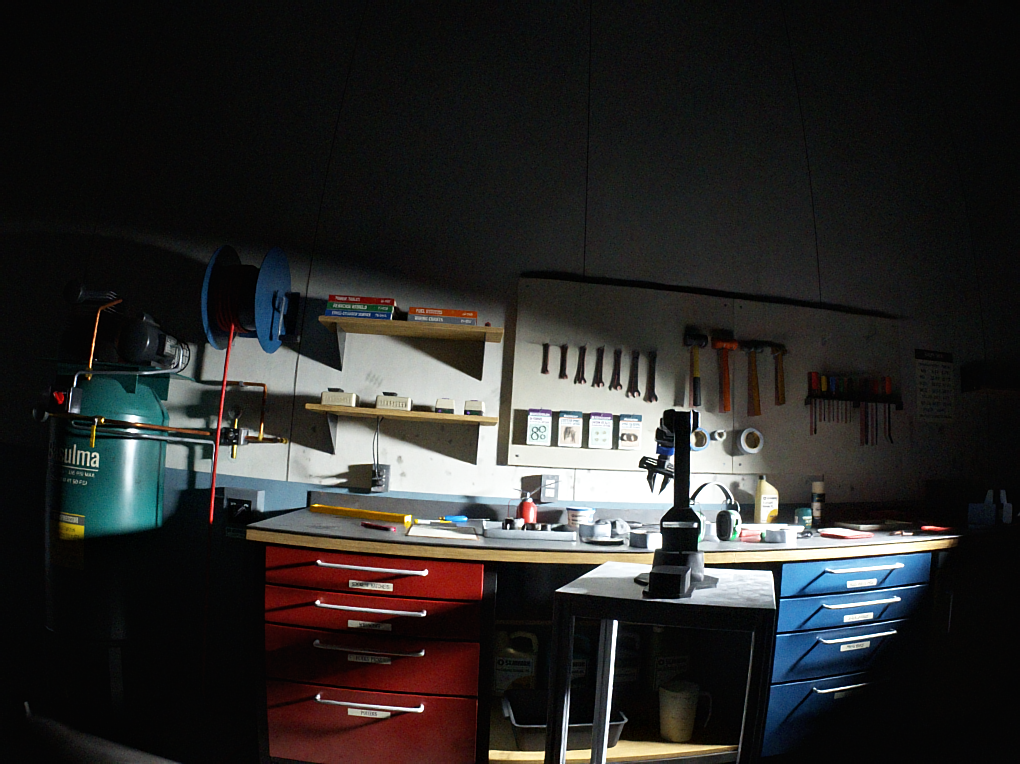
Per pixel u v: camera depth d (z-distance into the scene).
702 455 2.565
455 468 2.459
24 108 2.430
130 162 2.470
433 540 1.716
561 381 2.539
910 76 3.141
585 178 2.721
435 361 2.514
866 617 1.797
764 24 3.030
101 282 2.372
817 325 2.730
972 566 1.878
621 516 2.498
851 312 2.796
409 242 2.577
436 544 1.667
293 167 2.565
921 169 3.018
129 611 1.750
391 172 2.615
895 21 3.219
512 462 2.465
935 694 1.786
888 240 2.898
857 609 1.798
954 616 1.840
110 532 1.733
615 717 1.827
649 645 2.281
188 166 2.505
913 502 2.688
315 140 2.597
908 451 2.728
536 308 2.573
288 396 2.417
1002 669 1.836
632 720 1.961
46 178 2.399
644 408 2.564
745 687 1.889
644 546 1.779
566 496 2.496
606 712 1.591
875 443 2.681
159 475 1.983
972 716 1.870
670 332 2.630
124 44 2.555
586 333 2.583
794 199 2.851
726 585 1.355
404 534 1.794
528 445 2.483
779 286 2.762
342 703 1.532
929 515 2.690
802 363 2.690
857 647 1.778
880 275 2.855
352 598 1.625
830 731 1.722
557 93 2.777
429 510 2.409
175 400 2.349
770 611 1.101
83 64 2.510
